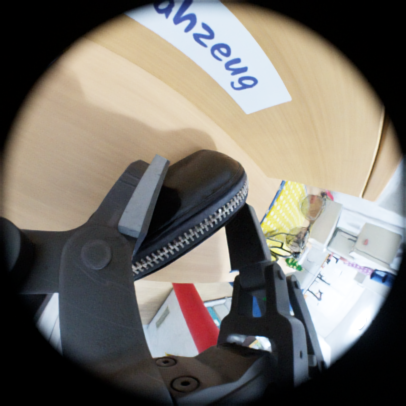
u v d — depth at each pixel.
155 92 0.061
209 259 0.134
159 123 0.070
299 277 3.311
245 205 0.070
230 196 0.056
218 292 1.656
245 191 0.064
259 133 0.071
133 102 0.058
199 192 0.053
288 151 0.070
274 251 0.171
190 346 0.661
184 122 0.077
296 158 0.071
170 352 0.752
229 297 1.894
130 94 0.055
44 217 0.050
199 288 1.387
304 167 0.074
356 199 0.338
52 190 0.050
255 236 0.056
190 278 0.131
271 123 0.057
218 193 0.052
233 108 0.061
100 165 0.062
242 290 0.051
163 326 0.999
